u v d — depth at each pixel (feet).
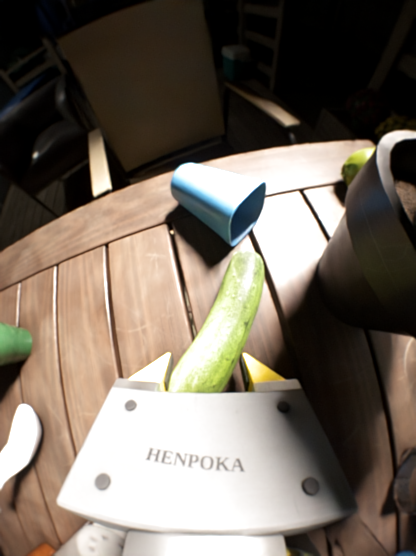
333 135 2.394
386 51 1.274
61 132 2.909
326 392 0.496
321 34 7.193
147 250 0.722
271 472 0.167
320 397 0.495
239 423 0.236
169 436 0.220
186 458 0.191
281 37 2.964
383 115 1.685
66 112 2.534
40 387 0.639
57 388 0.627
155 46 1.208
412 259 0.180
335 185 0.684
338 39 6.861
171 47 1.251
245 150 3.947
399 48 1.083
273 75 4.134
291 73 5.114
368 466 0.393
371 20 4.102
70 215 0.863
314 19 6.991
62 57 7.284
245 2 3.093
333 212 0.650
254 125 4.199
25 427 0.566
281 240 0.651
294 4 7.212
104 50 1.104
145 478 0.166
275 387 0.334
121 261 0.728
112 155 2.058
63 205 4.422
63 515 0.468
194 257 0.683
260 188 0.557
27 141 3.044
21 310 0.759
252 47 6.592
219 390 0.450
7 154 2.533
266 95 4.650
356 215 0.279
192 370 0.443
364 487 0.372
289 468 0.168
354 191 0.288
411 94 4.151
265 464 0.177
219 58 6.279
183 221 0.733
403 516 0.290
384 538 0.278
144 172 2.384
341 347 0.524
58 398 0.615
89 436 0.209
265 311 0.596
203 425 0.236
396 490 0.324
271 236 0.661
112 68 1.272
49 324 0.709
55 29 7.650
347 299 0.408
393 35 1.017
